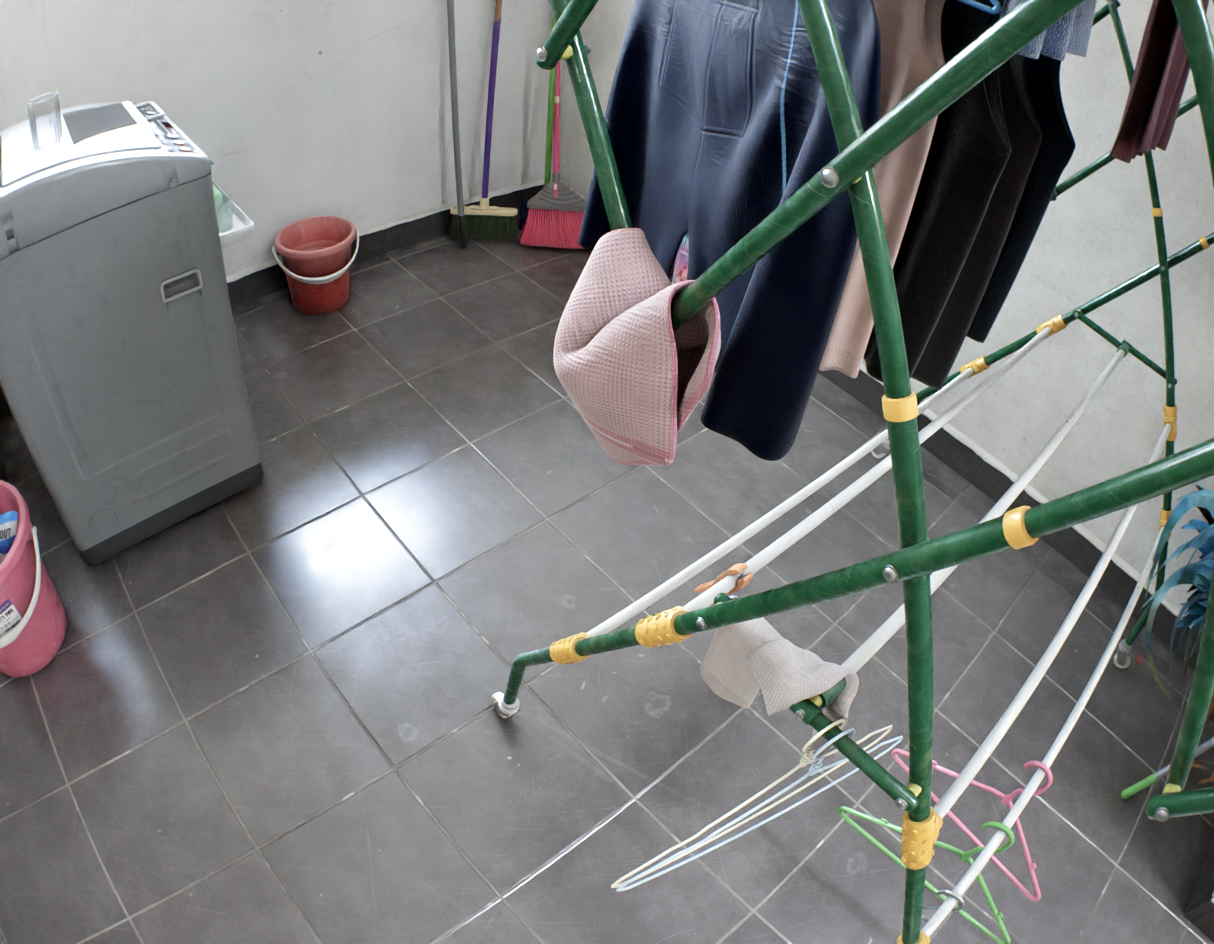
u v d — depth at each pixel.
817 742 0.713
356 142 2.138
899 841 1.218
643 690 1.422
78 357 1.138
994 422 1.848
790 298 0.592
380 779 1.220
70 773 1.078
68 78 1.348
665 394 0.615
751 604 0.649
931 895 1.133
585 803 1.240
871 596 1.646
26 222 0.917
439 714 1.332
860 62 0.456
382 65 2.018
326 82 1.929
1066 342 1.590
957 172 0.810
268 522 1.597
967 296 1.009
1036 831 1.224
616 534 1.699
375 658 1.397
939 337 1.073
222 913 0.976
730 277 0.525
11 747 1.072
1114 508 0.355
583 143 2.588
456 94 2.176
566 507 1.741
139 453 1.357
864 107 0.466
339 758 1.235
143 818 1.061
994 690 1.479
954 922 1.089
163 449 1.399
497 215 2.536
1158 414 1.449
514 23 2.226
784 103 0.555
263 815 1.126
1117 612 1.671
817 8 0.396
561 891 1.116
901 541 0.523
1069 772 1.325
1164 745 1.368
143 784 1.109
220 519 1.582
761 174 0.615
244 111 1.804
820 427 2.059
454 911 1.065
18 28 1.146
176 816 1.083
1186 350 1.331
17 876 0.891
